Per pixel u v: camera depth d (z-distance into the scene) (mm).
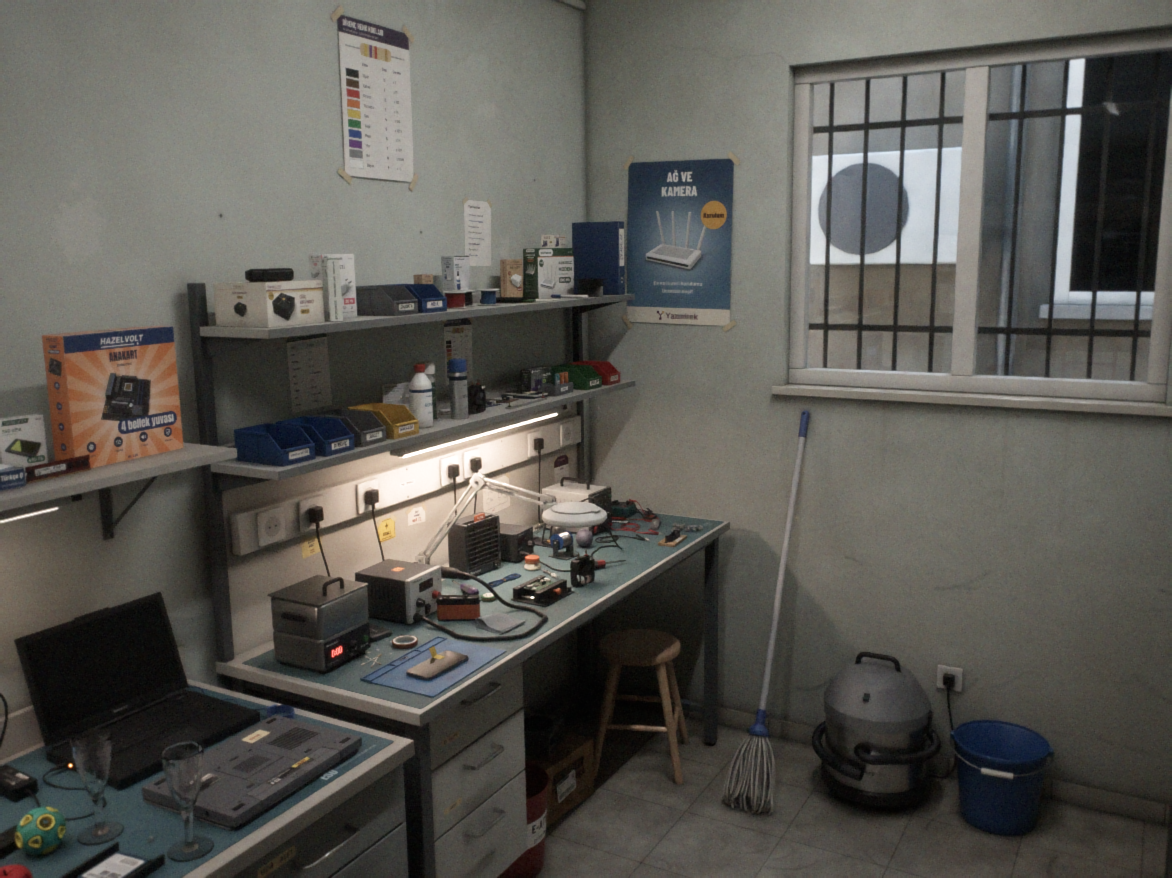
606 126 3915
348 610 2498
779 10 3529
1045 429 3326
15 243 2061
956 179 4813
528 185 3647
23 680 2143
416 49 3071
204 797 1870
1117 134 4728
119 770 1987
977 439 3434
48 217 2116
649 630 3845
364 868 2082
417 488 3114
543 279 3523
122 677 2229
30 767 2055
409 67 3045
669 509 4043
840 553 3729
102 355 2063
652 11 3753
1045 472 3347
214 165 2466
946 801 3489
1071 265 4905
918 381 3556
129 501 2330
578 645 4115
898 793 3373
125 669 2239
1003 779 3230
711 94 3693
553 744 3424
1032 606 3433
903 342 5362
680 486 4003
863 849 3219
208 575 2539
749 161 3664
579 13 3862
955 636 3574
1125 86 4684
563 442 3833
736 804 3466
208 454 2183
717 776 3673
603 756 3830
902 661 3680
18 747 2120
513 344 3637
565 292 3642
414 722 2253
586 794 3537
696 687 4110
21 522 2114
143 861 1707
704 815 3423
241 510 2559
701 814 3429
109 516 2284
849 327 3768
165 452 2213
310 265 2578
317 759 2003
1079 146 4810
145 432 2168
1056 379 3357
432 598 2836
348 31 2817
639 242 3919
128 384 2122
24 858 1745
